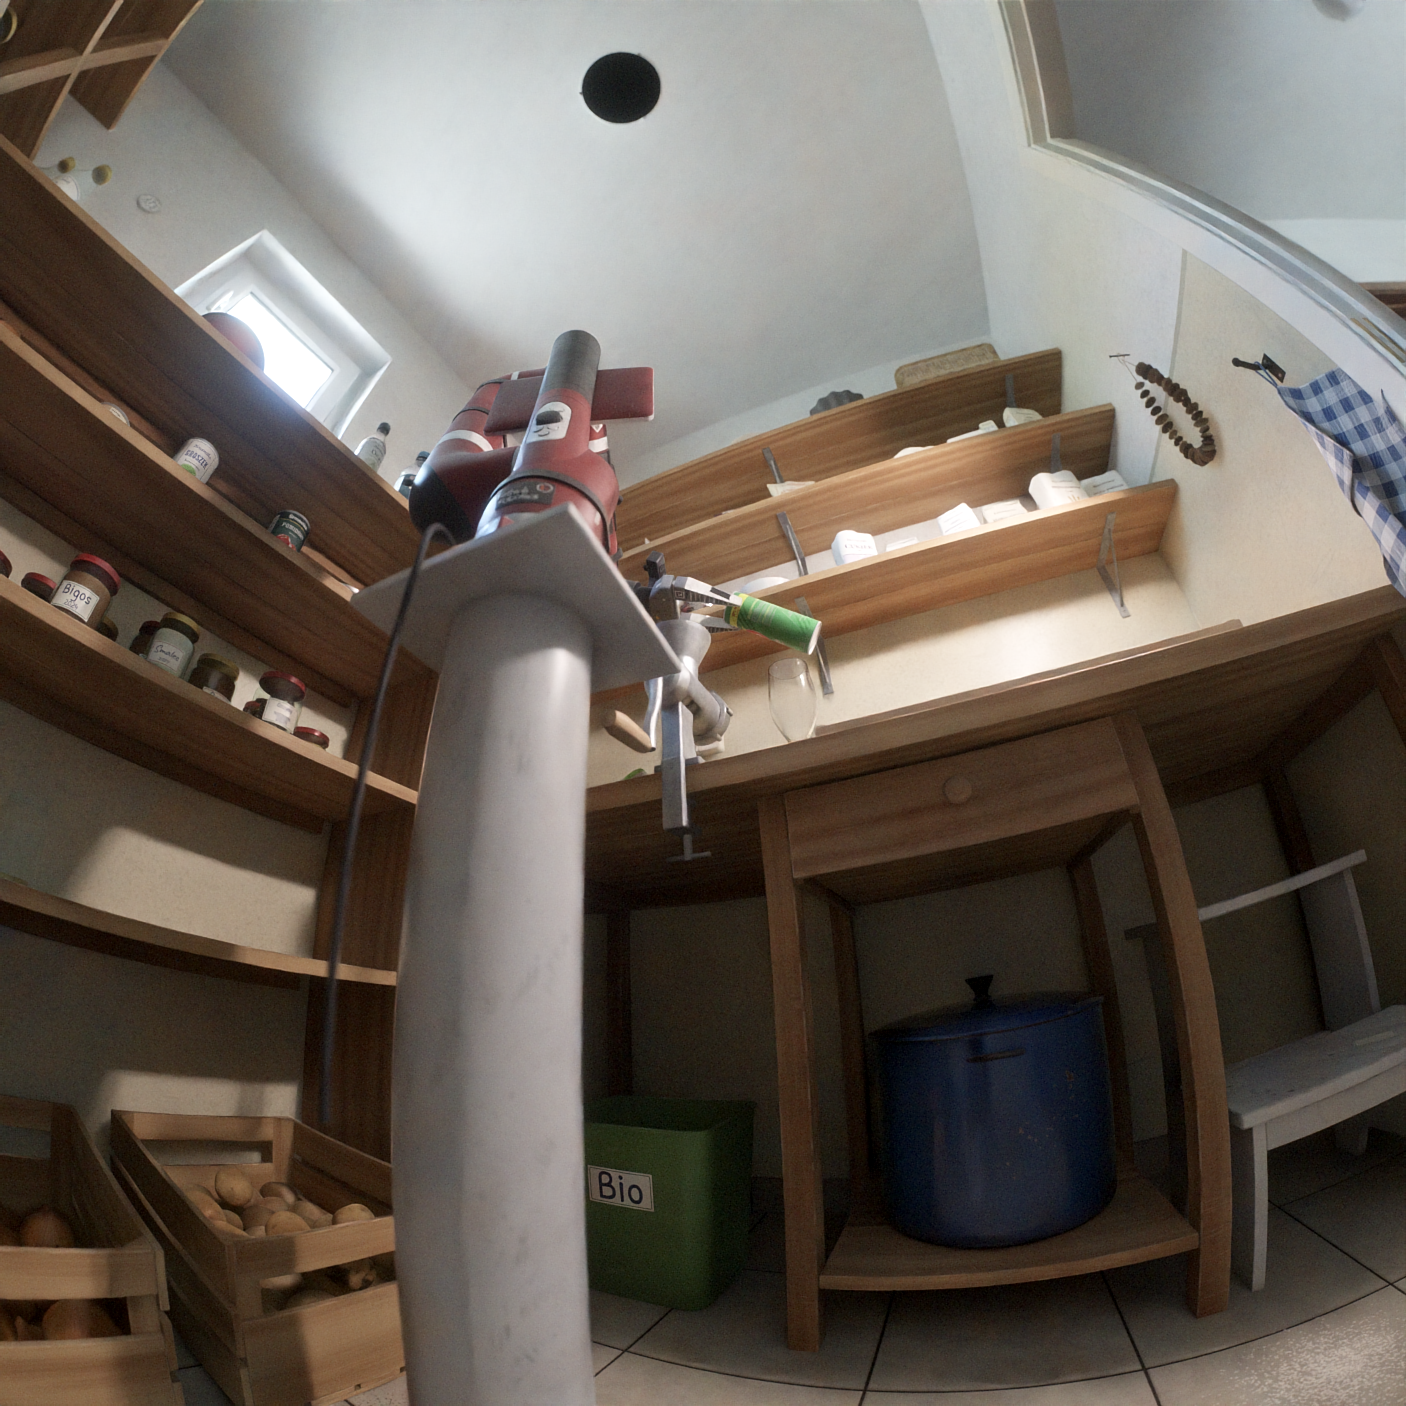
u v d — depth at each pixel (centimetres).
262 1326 24.5
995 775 61.8
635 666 57.2
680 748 76.6
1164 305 66.1
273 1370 22.3
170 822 72.6
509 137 105.3
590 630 51.5
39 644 43.9
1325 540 49.3
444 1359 19.1
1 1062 34.5
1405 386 24.3
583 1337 23.7
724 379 187.3
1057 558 112.5
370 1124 69.0
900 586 123.4
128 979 58.0
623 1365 39.8
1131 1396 17.9
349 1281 36.2
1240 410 59.2
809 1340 41.4
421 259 135.8
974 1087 53.4
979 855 70.5
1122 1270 38.5
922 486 131.6
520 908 34.8
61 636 43.4
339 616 91.6
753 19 77.1
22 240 32.9
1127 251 67.7
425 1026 30.2
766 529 146.6
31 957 44.6
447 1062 28.9
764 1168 94.3
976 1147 49.8
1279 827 70.7
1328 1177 31.4
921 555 114.0
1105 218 67.8
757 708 143.0
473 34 75.6
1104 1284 37.3
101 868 59.2
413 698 107.6
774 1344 43.2
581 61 87.2
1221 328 54.4
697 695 82.2
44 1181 30.7
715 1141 65.7
